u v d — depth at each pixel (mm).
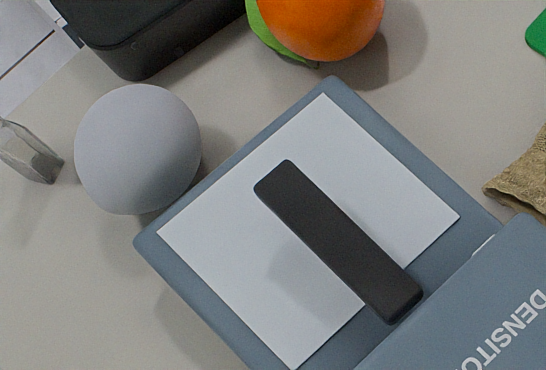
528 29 457
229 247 370
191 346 403
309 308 361
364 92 448
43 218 424
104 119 370
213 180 382
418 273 368
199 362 401
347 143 386
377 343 358
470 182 431
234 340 358
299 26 398
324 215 333
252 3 440
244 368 400
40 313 408
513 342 317
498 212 426
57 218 424
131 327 406
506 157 436
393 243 371
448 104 446
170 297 411
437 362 314
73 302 410
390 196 378
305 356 354
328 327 358
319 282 365
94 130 370
